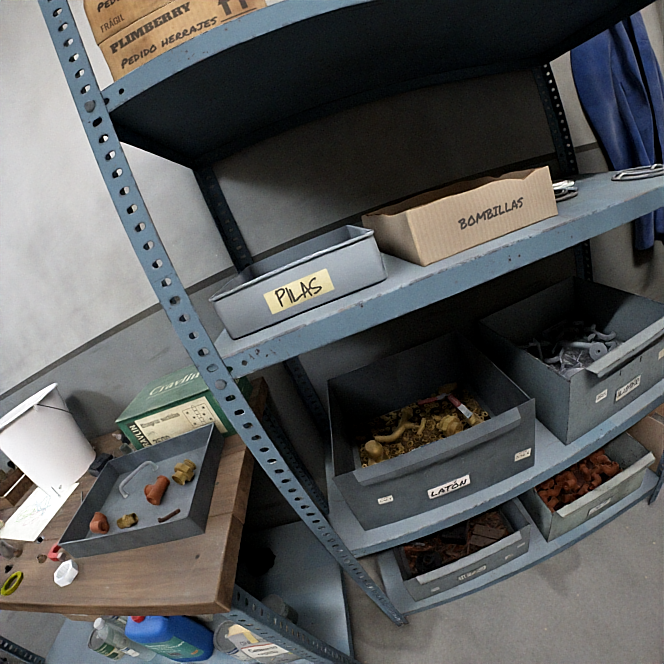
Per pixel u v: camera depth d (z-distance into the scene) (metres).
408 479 0.537
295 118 0.665
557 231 0.360
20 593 0.347
